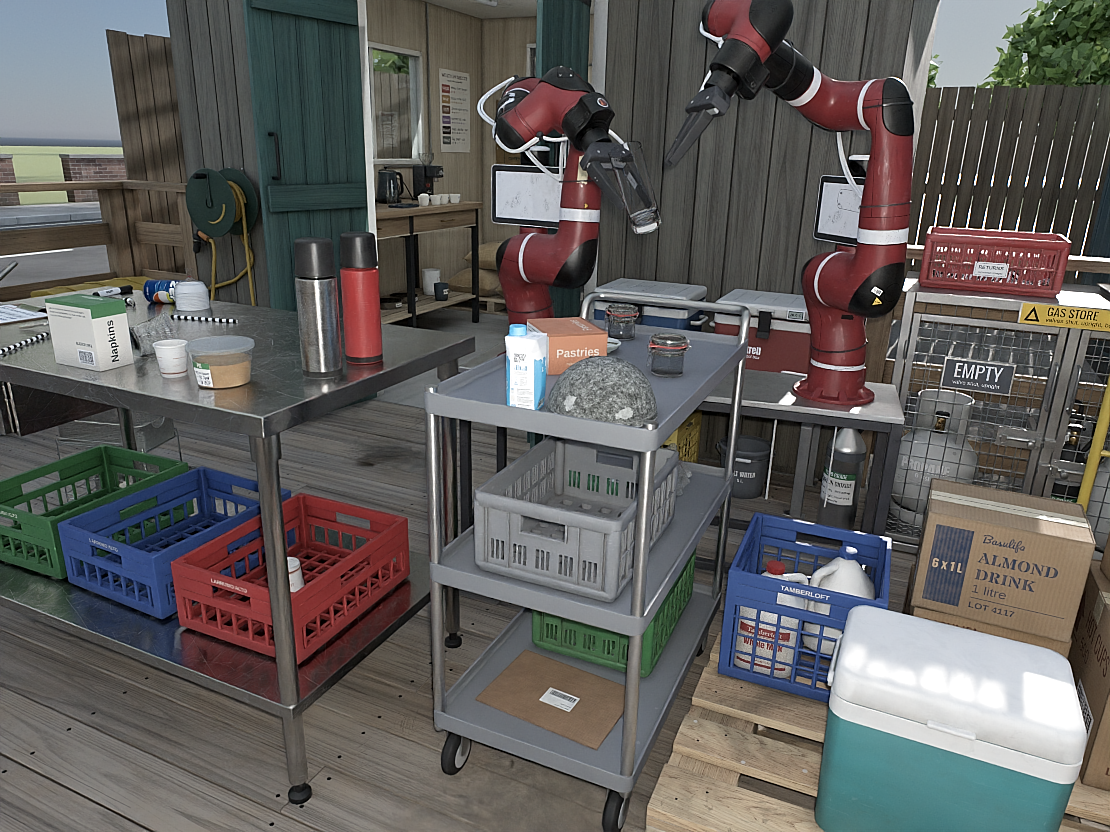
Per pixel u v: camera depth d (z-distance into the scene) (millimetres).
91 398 1488
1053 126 6303
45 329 1861
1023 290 2440
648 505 1314
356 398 1533
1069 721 1212
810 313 2052
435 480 1486
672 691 1733
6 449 3412
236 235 4302
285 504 2040
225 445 3522
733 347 1913
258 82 3273
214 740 1796
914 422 2846
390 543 1922
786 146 3014
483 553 1544
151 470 3017
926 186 6793
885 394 2130
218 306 2168
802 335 2799
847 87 1734
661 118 3180
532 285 2233
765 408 2042
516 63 6565
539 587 1508
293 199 3502
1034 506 1698
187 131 4240
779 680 1772
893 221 1724
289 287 3602
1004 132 6450
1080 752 1192
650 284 3193
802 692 1757
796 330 2800
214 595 1728
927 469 2762
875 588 1938
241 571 2003
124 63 4549
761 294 3029
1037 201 6489
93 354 1532
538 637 1890
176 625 1805
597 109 1514
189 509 2308
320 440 3612
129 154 4665
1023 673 1322
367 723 1866
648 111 3193
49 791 1644
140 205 4781
